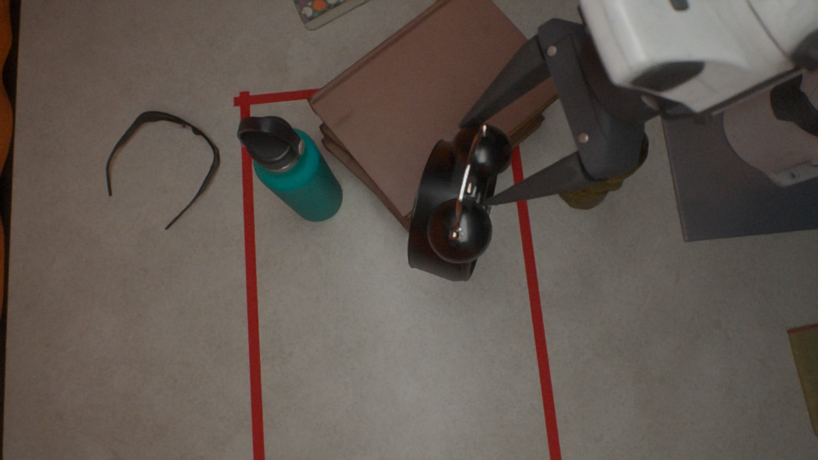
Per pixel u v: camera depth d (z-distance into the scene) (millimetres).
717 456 686
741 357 709
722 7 217
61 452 684
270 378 702
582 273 728
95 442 686
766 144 705
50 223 737
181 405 695
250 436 689
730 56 219
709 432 692
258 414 693
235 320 715
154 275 725
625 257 732
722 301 722
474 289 723
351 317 716
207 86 774
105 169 751
